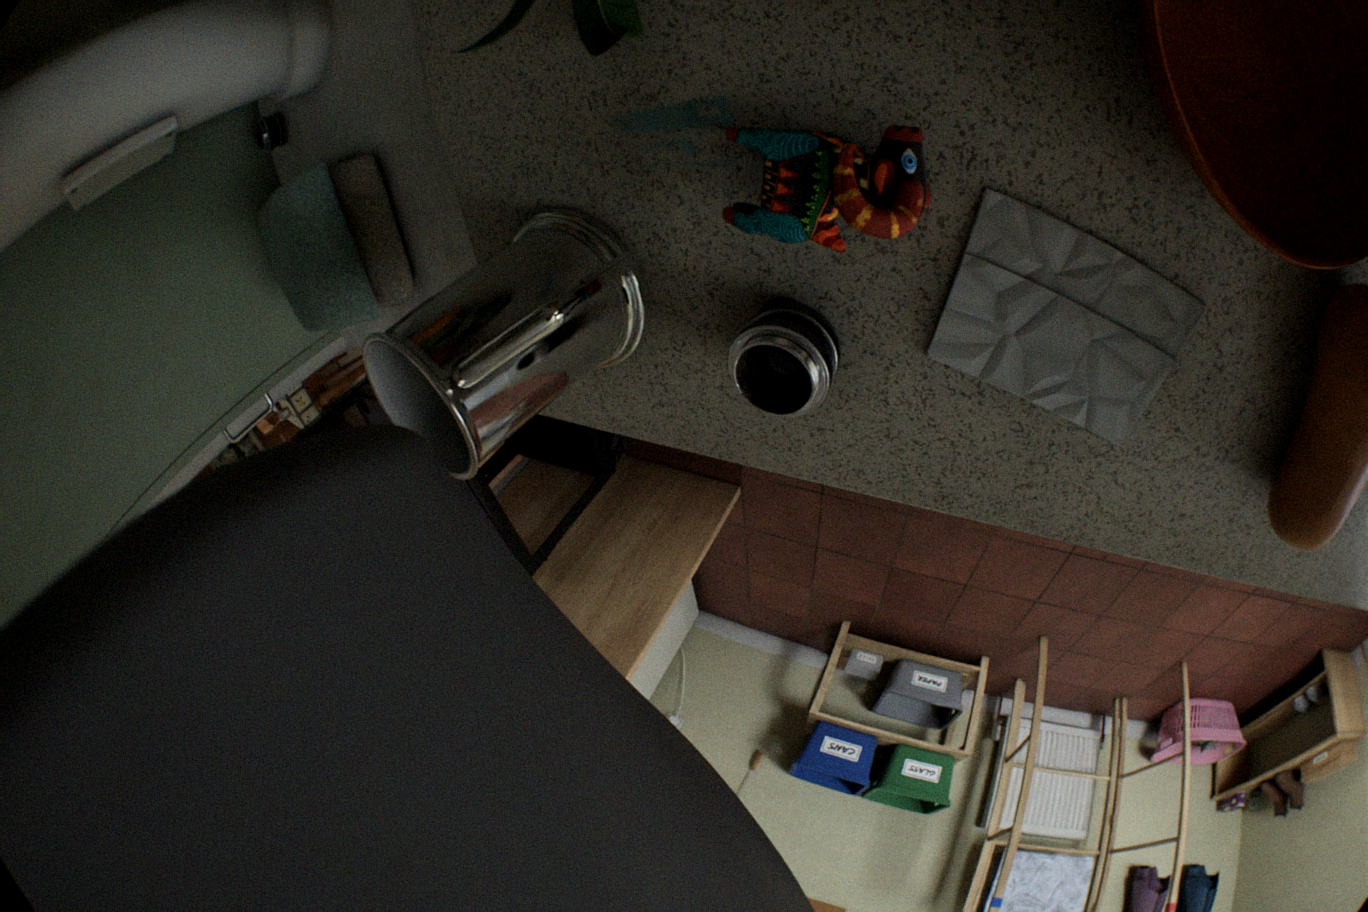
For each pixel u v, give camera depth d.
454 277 0.377
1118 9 0.068
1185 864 0.788
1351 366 0.051
